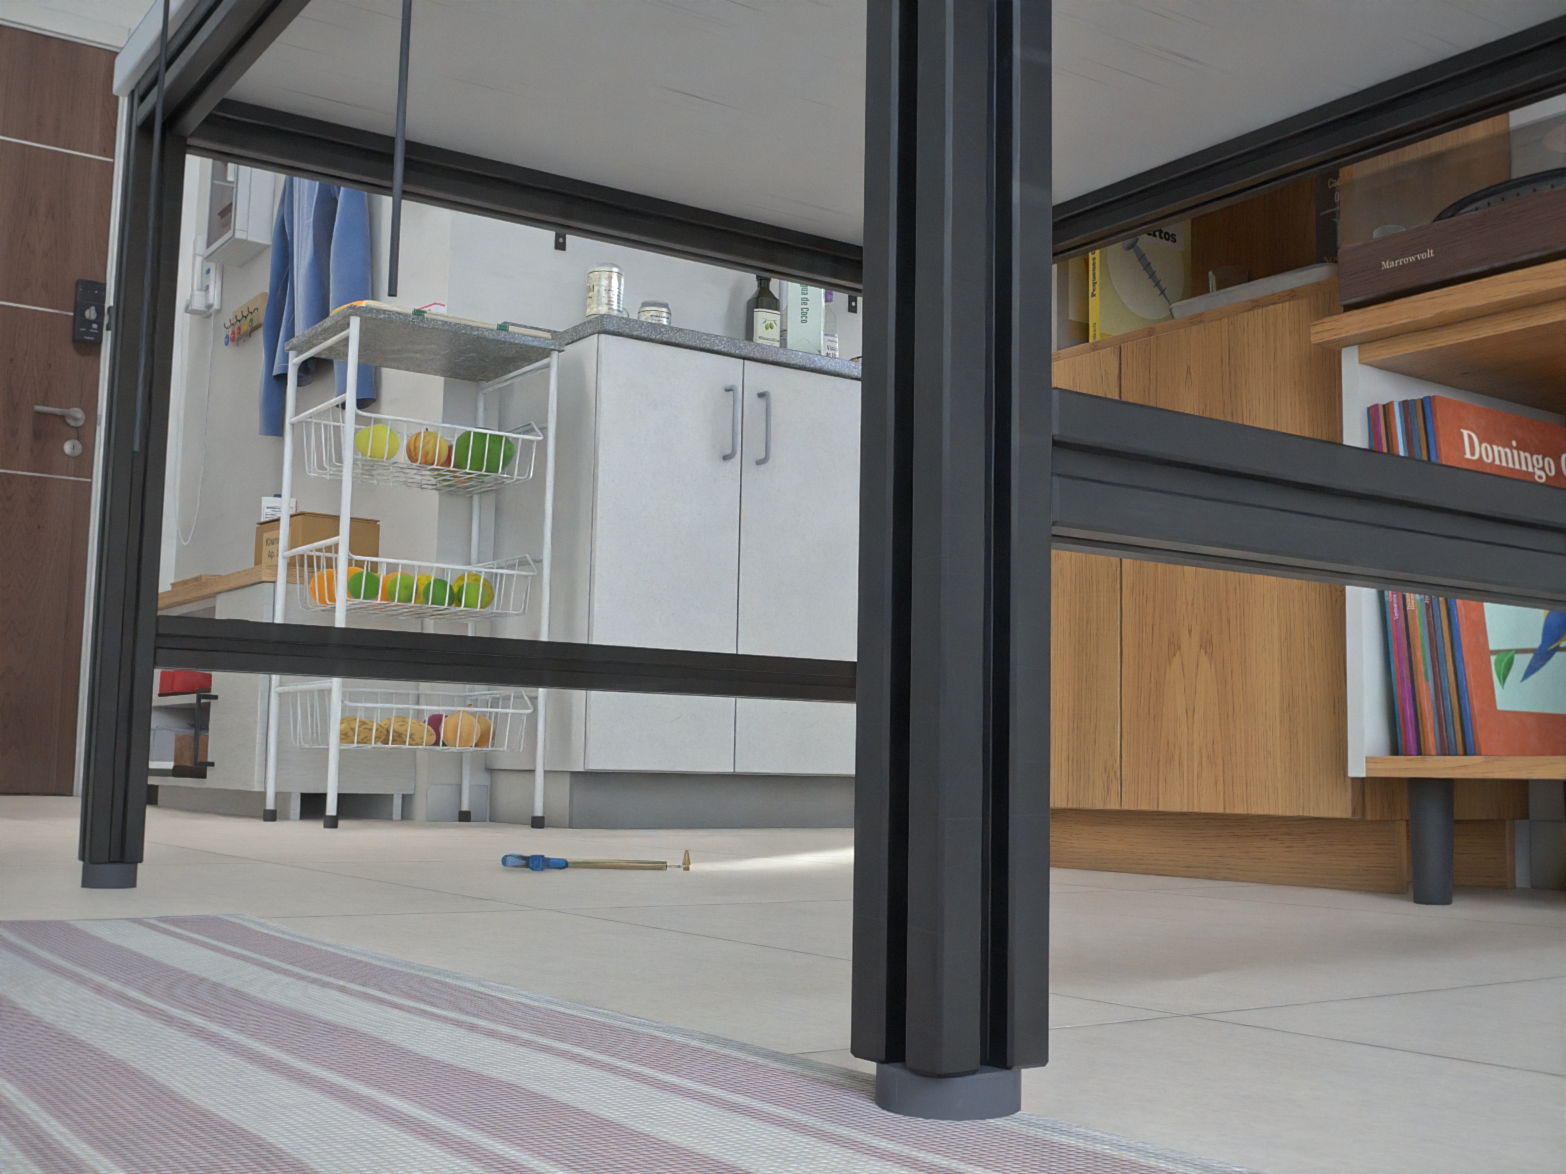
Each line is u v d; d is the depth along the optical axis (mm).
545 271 3403
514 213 1609
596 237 1677
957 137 499
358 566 3218
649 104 1447
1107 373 1879
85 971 758
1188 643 1754
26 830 2372
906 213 520
